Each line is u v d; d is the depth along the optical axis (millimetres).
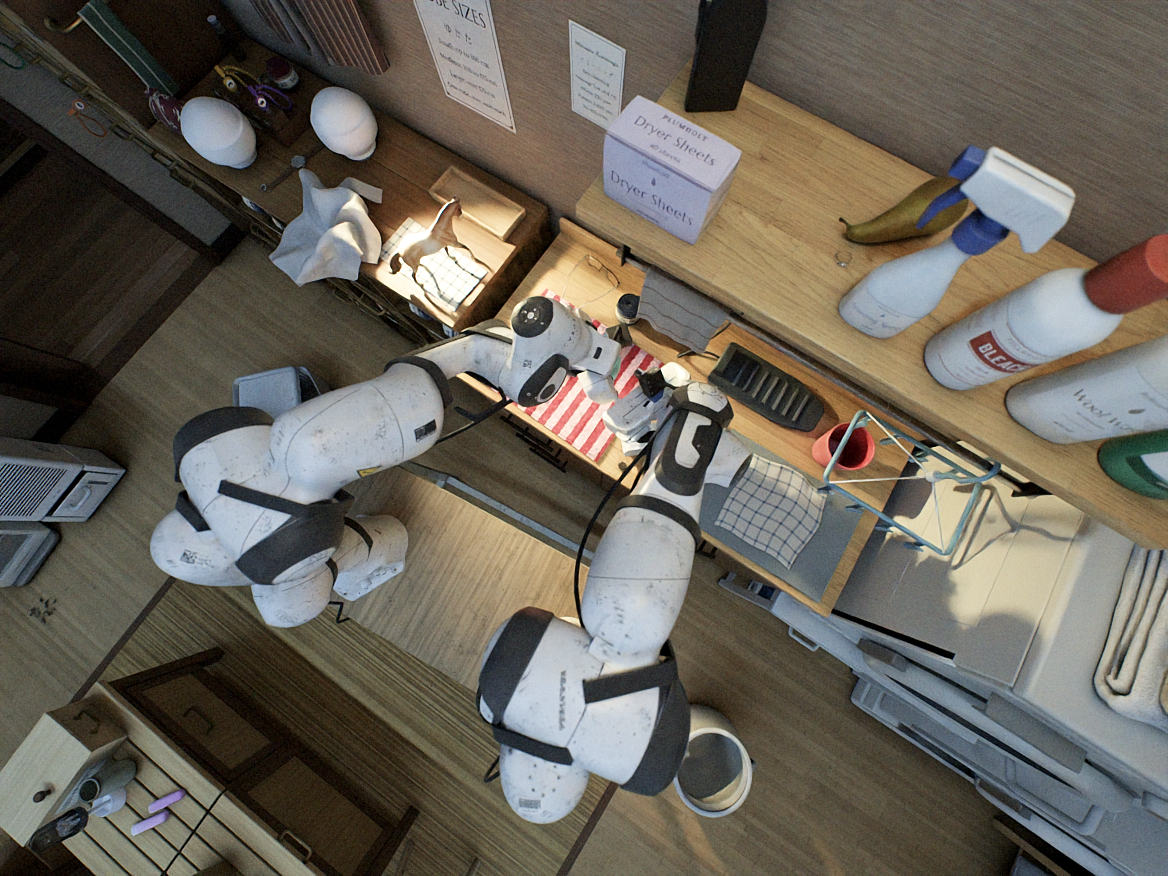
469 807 1570
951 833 1550
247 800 1236
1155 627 493
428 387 524
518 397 666
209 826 1188
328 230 947
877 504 967
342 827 1339
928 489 918
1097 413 390
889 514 995
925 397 468
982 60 419
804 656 1680
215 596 1726
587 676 378
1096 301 322
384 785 1584
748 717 1634
